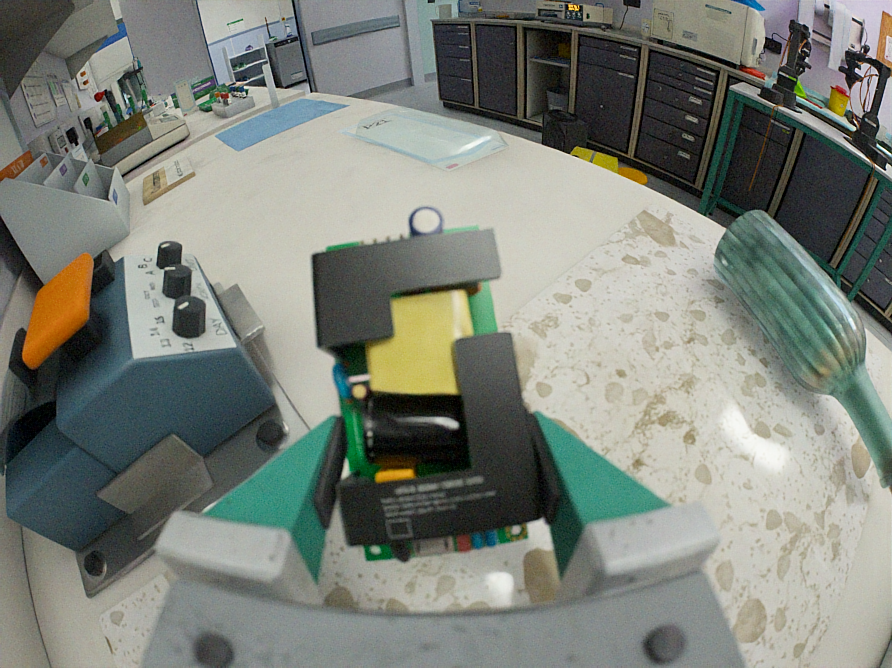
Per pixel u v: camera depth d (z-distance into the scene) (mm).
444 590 129
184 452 154
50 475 100
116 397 117
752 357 184
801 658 70
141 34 1796
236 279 271
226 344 153
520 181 331
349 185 351
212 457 169
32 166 263
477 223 288
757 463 143
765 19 1145
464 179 339
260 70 5079
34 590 100
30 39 186
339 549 142
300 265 272
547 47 2338
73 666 77
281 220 321
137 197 455
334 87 3457
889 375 154
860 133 742
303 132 495
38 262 278
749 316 205
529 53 2275
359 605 125
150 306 150
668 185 2097
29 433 131
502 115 2855
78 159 394
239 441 175
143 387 126
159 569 131
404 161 377
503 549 138
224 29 4158
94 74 1279
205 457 169
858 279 970
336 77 3394
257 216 333
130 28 1683
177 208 385
